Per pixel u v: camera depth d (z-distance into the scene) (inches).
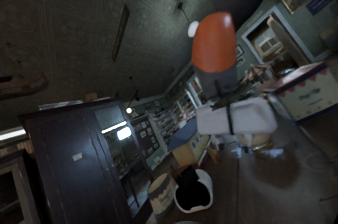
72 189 47.09
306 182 9.29
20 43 64.29
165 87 270.40
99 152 58.05
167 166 151.71
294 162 11.38
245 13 12.88
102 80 122.83
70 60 87.08
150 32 109.33
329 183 8.19
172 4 100.63
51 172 45.37
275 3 149.87
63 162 48.64
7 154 44.12
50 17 63.11
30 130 46.53
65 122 54.68
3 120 94.87
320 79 13.87
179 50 169.81
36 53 72.21
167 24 114.70
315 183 8.82
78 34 76.58
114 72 123.43
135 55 121.43
